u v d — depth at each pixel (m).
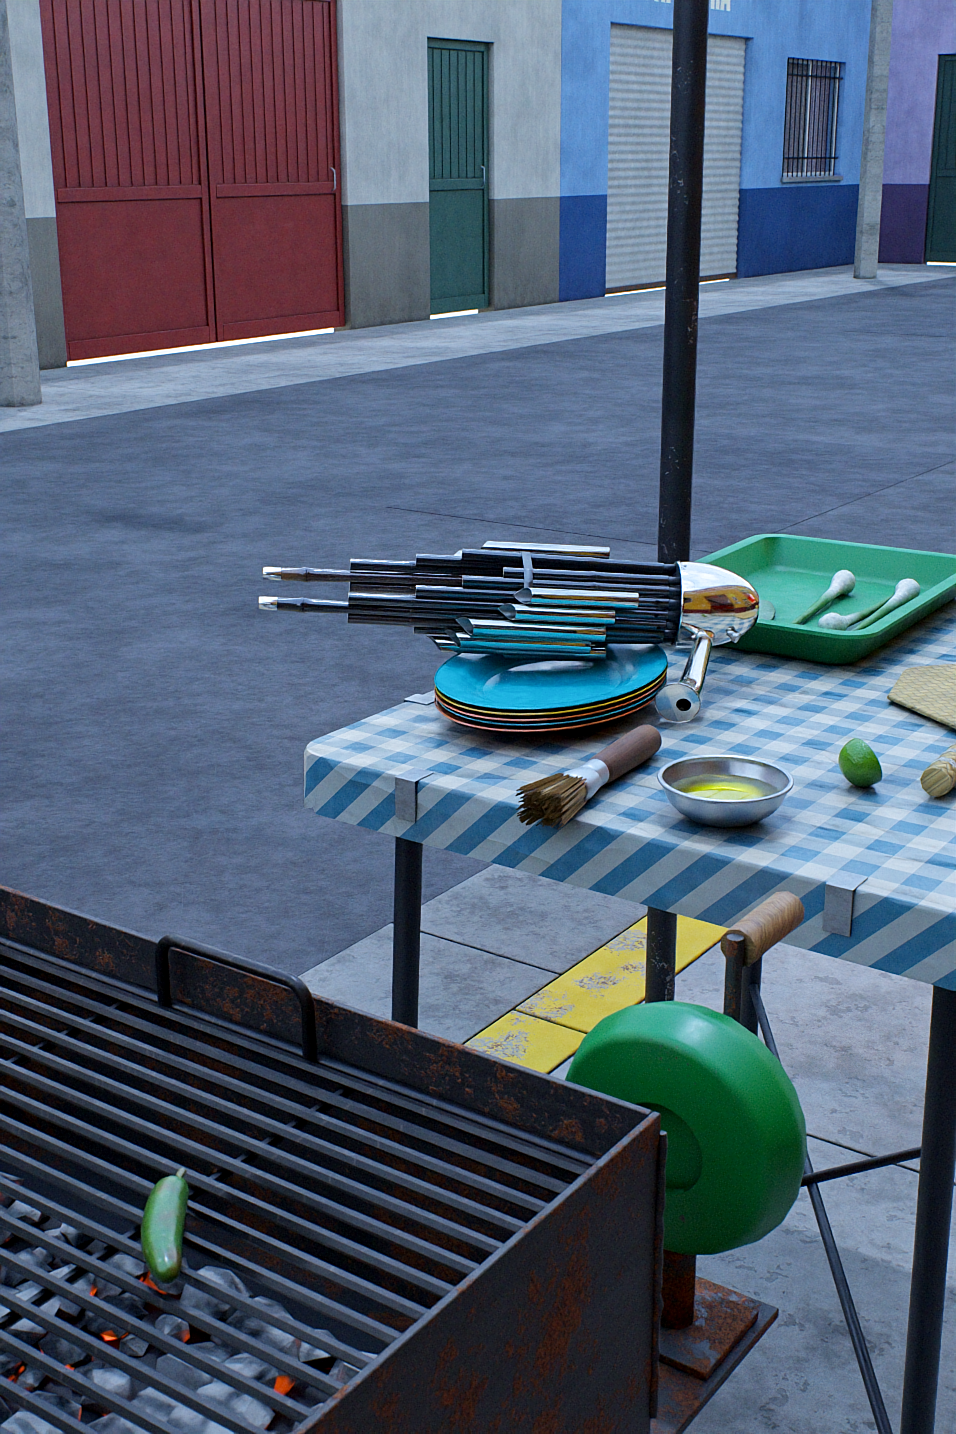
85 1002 0.898
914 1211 2.128
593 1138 0.761
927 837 1.246
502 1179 0.801
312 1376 0.622
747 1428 1.767
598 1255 0.714
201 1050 0.851
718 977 2.734
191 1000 0.898
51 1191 0.956
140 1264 0.872
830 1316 1.937
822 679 1.620
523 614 1.525
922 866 1.195
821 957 2.800
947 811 1.295
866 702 1.552
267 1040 0.859
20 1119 1.019
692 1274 0.890
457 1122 0.786
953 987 1.131
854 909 1.161
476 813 1.333
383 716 1.519
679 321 2.100
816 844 1.234
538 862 1.308
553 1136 0.775
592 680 1.541
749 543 2.000
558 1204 0.676
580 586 1.541
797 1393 1.817
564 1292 0.694
